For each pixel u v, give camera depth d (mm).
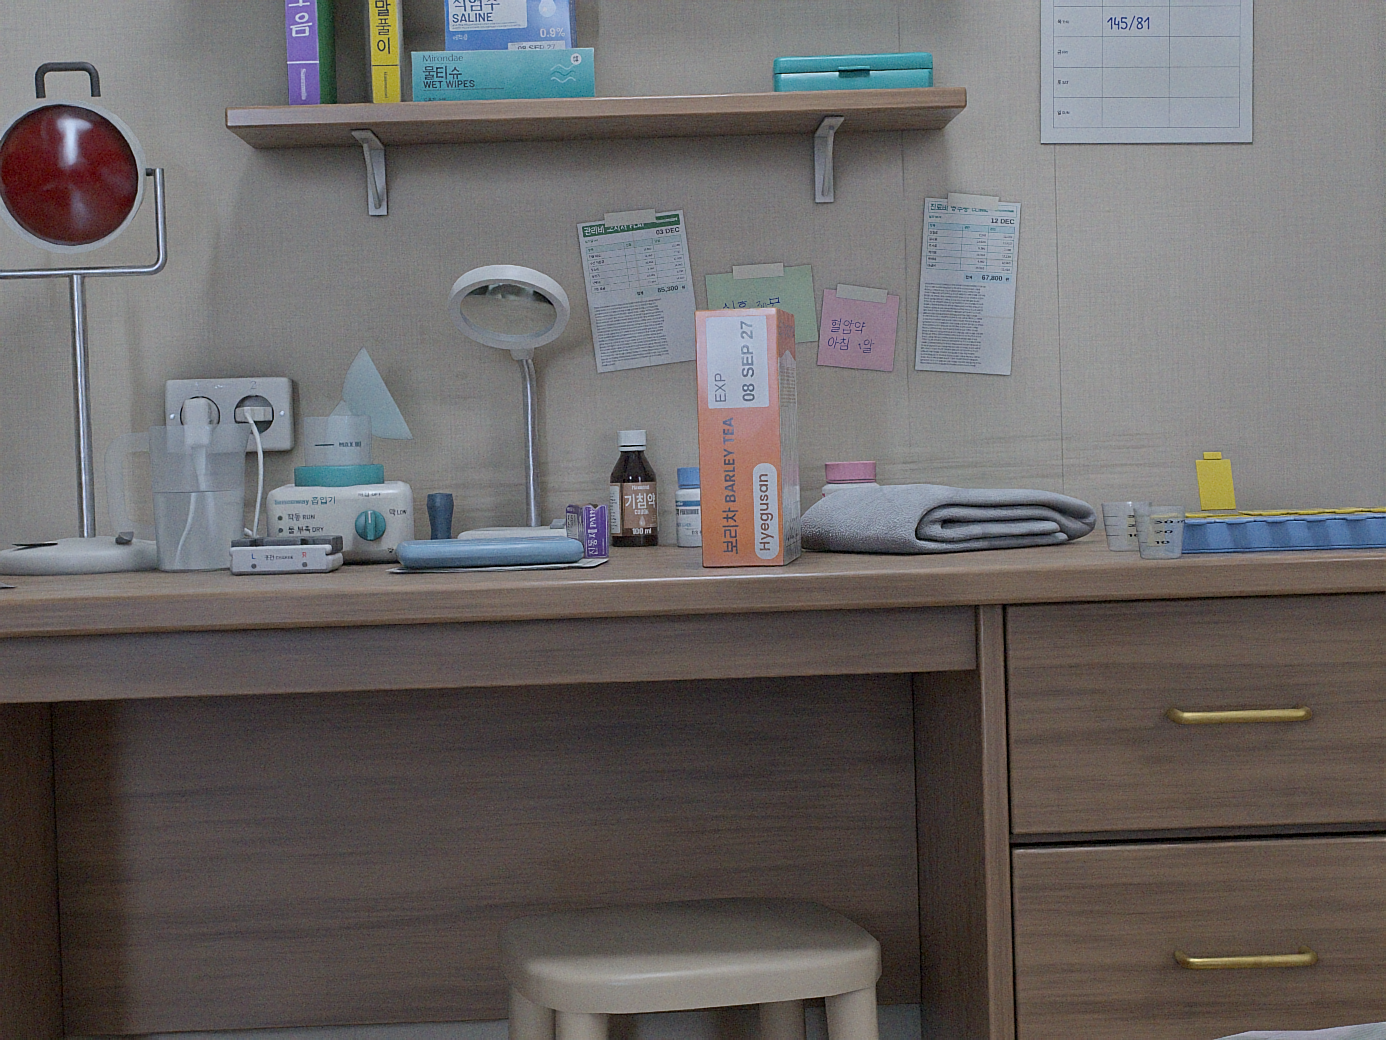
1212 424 2579
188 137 2540
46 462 2549
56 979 2504
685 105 2373
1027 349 2571
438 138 2494
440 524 2320
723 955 2082
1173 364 2576
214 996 2528
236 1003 2529
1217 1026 2065
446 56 2400
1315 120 2570
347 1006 2532
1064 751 2053
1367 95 2571
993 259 2565
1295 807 2060
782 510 2101
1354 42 2568
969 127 2561
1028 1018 2060
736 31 2551
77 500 2393
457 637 2048
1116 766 2055
